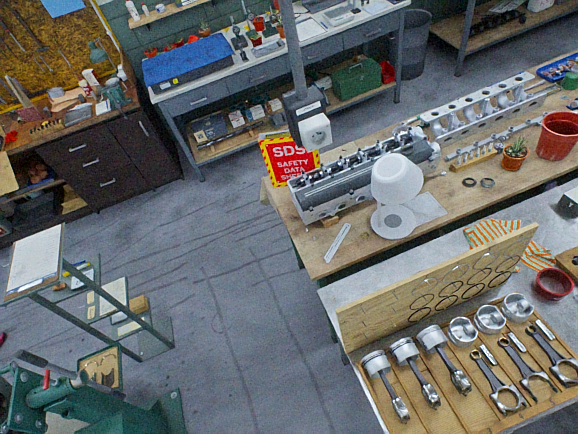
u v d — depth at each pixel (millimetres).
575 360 1133
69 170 2941
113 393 1552
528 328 1217
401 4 2763
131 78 2827
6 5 2560
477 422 1107
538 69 1984
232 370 2224
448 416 1130
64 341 2595
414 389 1193
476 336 1200
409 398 1172
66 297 1739
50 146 2754
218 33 2869
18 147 2649
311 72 3569
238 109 3558
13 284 1512
